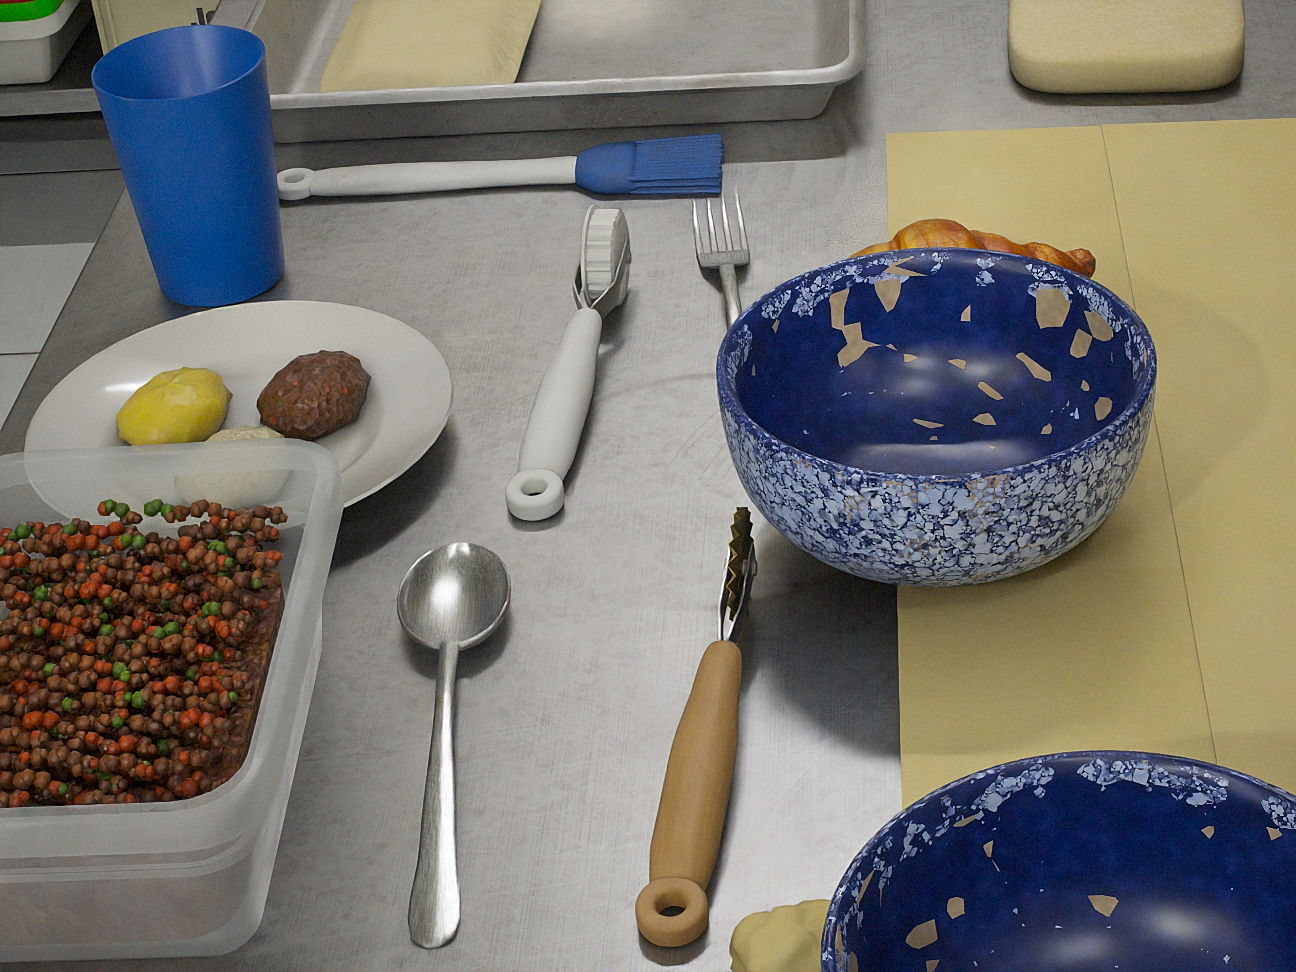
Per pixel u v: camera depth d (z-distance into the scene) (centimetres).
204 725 73.5
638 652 84.5
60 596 79.7
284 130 118.1
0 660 76.9
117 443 97.1
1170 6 117.9
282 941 74.5
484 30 122.8
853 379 91.8
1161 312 99.4
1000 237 98.7
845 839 76.1
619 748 80.5
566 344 97.6
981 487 78.7
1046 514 80.2
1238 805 66.4
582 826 77.6
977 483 78.6
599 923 74.0
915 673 82.0
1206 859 67.7
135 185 103.6
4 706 75.1
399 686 84.2
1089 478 80.3
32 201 310.8
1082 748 78.3
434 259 108.6
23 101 286.2
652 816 77.7
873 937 65.5
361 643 86.3
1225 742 77.9
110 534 82.4
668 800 75.9
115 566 80.8
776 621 85.3
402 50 121.4
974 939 68.5
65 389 98.8
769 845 76.1
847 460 90.2
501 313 104.3
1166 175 108.8
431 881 75.6
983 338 91.5
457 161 116.2
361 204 113.5
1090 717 79.5
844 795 77.7
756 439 81.7
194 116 100.6
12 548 82.0
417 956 73.5
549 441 93.0
